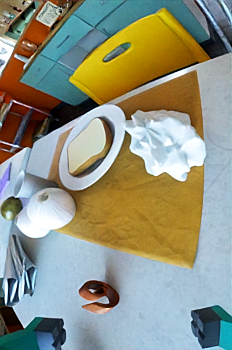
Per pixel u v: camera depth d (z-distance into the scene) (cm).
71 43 119.2
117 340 19.2
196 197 18.1
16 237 52.7
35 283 39.9
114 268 23.6
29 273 42.3
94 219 29.4
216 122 18.2
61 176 38.3
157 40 37.2
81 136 35.7
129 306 19.9
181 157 18.2
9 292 36.0
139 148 21.0
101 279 24.7
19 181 41.3
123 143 29.0
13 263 41.0
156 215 21.2
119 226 25.1
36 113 303.0
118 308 21.0
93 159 31.1
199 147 17.6
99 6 82.1
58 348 6.6
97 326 22.4
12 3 236.8
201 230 16.8
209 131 18.6
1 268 70.8
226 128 17.2
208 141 18.5
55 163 47.4
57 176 44.2
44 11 113.0
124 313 20.1
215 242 15.5
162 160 18.3
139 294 19.6
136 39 38.9
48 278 35.8
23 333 6.3
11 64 191.6
